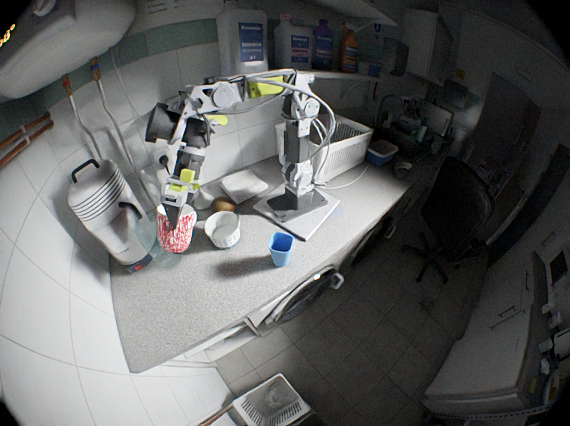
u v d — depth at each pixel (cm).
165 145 62.0
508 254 93.0
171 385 44.4
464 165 75.1
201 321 44.5
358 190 80.9
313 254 59.3
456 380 53.6
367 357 102.8
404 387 81.0
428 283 136.4
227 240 56.8
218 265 56.6
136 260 50.0
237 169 92.2
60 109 24.7
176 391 44.0
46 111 20.2
